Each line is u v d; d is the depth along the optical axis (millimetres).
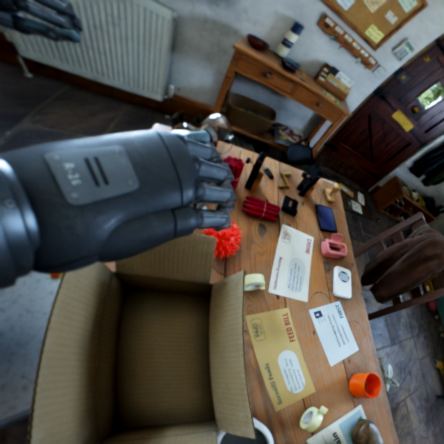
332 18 602
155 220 77
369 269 924
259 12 450
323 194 693
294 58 811
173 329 246
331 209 683
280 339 408
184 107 776
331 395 450
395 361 1810
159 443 124
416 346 2167
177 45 409
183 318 266
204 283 264
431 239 746
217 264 349
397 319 2064
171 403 201
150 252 180
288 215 539
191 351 260
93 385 93
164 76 488
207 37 457
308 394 407
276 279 450
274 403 344
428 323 2568
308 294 509
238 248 359
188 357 252
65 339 67
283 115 1245
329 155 1867
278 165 564
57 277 208
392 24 683
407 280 826
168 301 251
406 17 636
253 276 358
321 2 493
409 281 818
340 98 1139
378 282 914
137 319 199
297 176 618
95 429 78
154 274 198
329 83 995
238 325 232
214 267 342
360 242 2043
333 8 536
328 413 424
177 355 238
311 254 561
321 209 641
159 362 210
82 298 92
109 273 139
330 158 1933
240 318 234
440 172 2337
